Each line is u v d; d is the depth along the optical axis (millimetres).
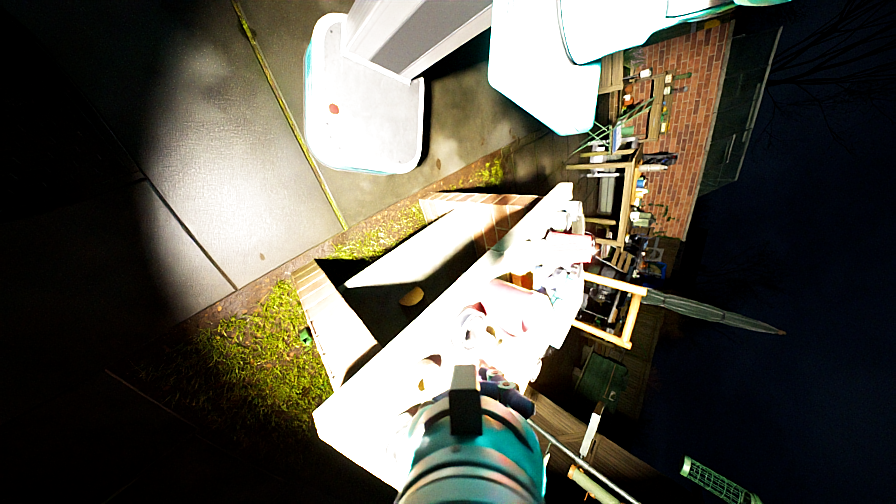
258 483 892
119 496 588
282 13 693
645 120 3483
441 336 386
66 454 510
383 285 765
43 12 401
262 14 658
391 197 1128
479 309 455
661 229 4073
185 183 617
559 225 619
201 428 727
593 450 2256
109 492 572
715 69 2635
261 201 764
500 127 1648
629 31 230
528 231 548
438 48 615
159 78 535
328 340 464
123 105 499
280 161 782
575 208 669
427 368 348
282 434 930
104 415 549
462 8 470
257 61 678
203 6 561
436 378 369
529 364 634
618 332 4731
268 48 690
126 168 526
